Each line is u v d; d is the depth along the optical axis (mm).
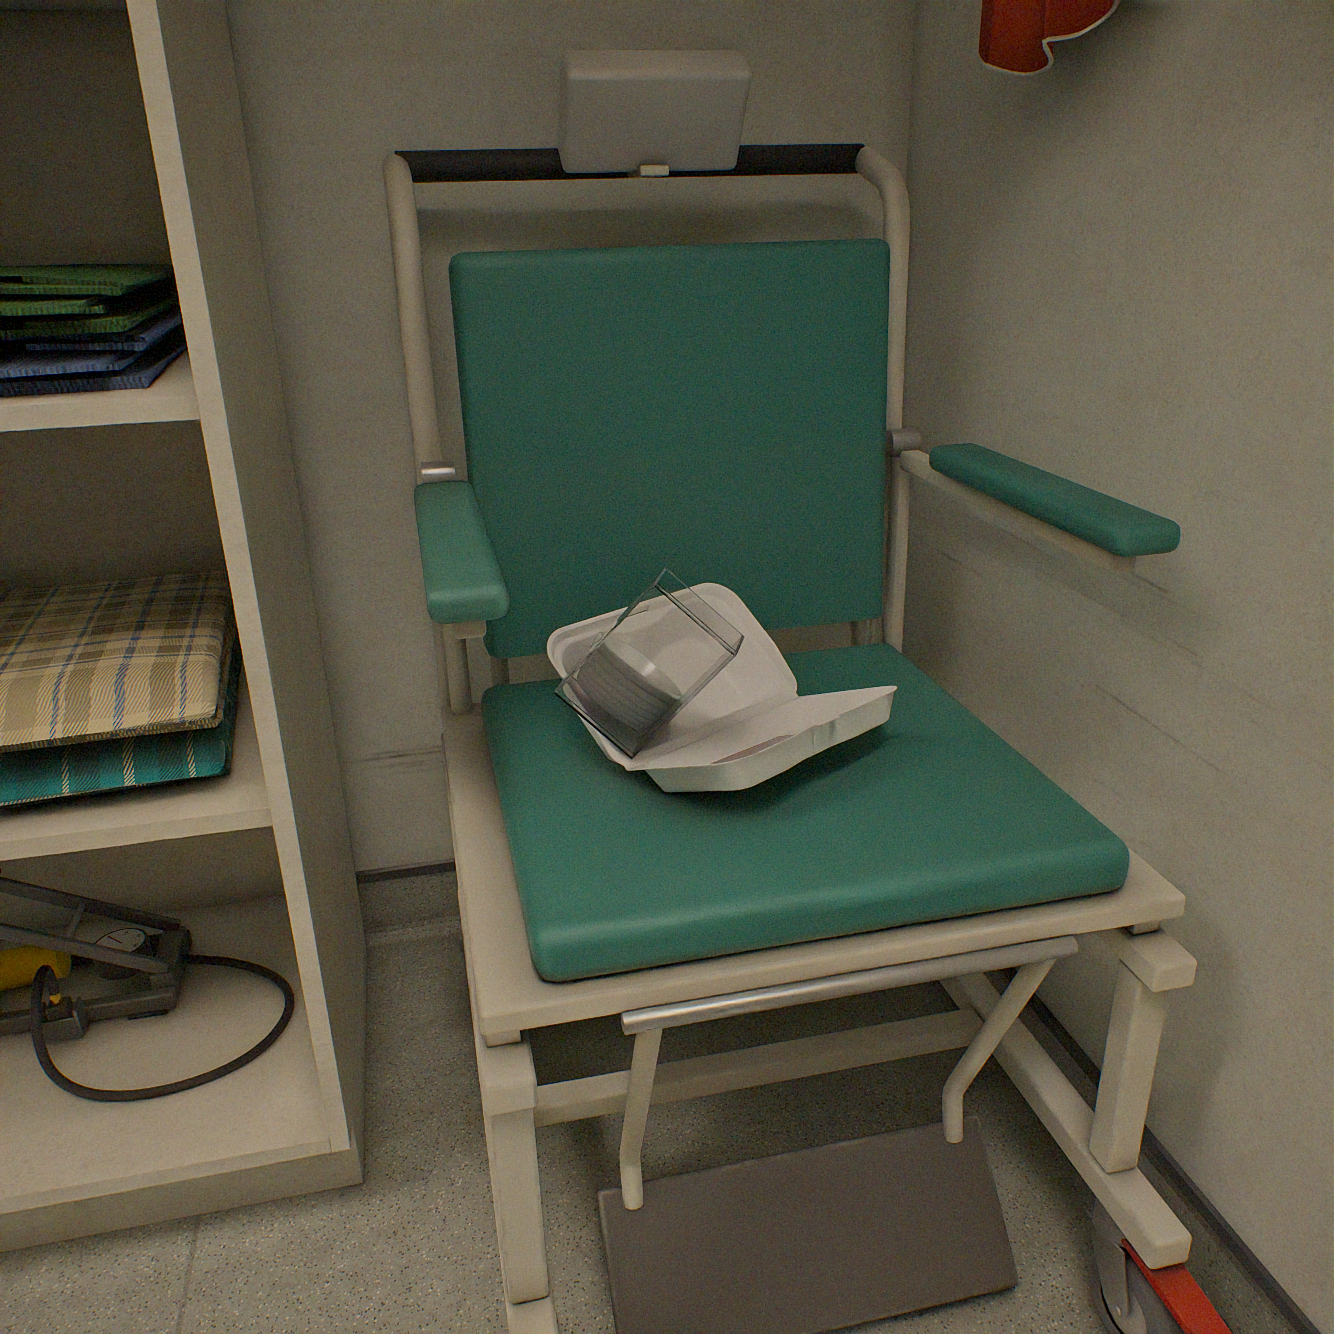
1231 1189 944
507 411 1066
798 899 784
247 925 1394
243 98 1144
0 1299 1040
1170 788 966
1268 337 802
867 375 1134
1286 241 776
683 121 1096
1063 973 1171
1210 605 892
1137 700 998
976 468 999
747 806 898
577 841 855
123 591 1171
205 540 1271
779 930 784
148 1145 1067
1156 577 953
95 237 1138
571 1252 1073
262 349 1084
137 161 1122
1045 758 1160
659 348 1079
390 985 1450
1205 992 949
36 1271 1067
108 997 1234
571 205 1252
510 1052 773
